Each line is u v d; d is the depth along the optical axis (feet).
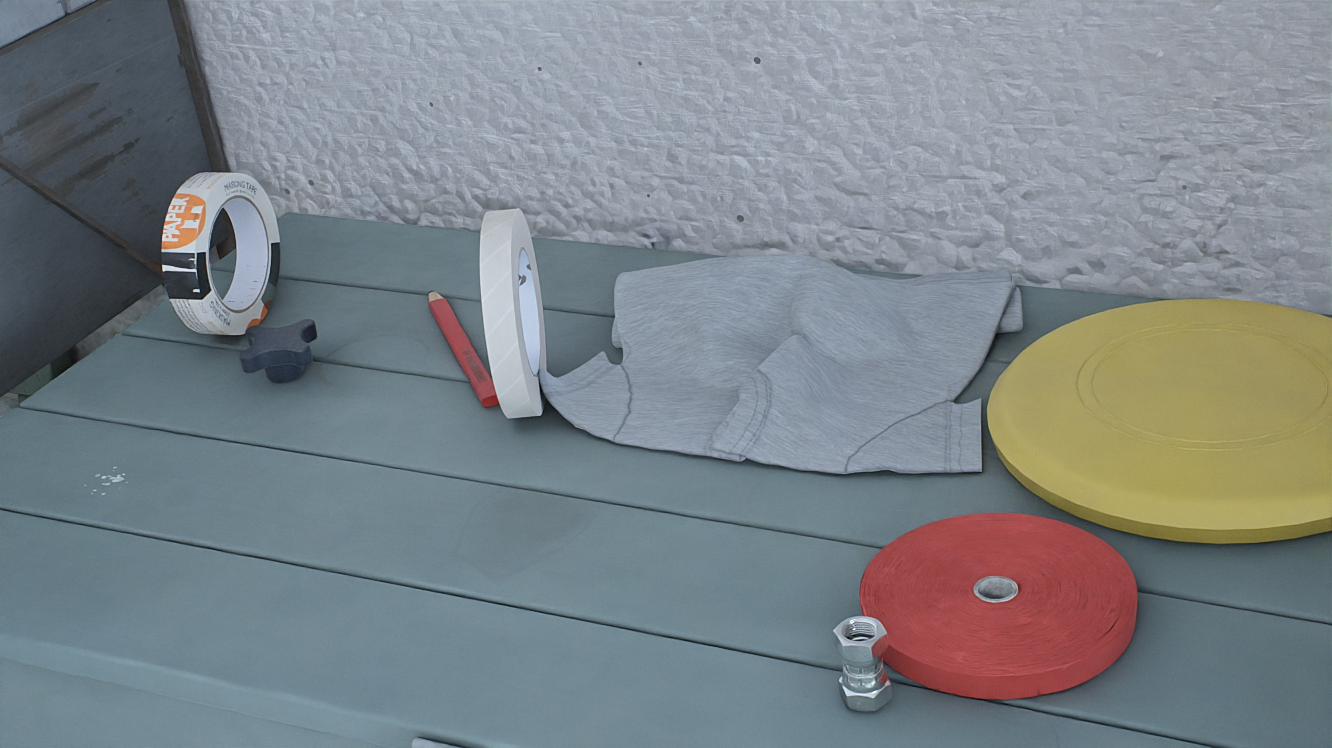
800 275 3.983
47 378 5.911
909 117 4.325
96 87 4.865
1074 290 4.056
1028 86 4.169
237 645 3.291
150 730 3.444
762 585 3.260
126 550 3.600
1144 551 3.220
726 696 3.014
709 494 3.528
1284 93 3.941
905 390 3.734
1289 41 3.882
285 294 4.498
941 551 3.196
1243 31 3.914
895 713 2.932
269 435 3.918
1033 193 4.289
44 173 4.738
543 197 4.891
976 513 3.374
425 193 5.060
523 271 3.892
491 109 4.829
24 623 3.430
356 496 3.670
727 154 4.581
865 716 2.933
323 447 3.849
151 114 5.056
